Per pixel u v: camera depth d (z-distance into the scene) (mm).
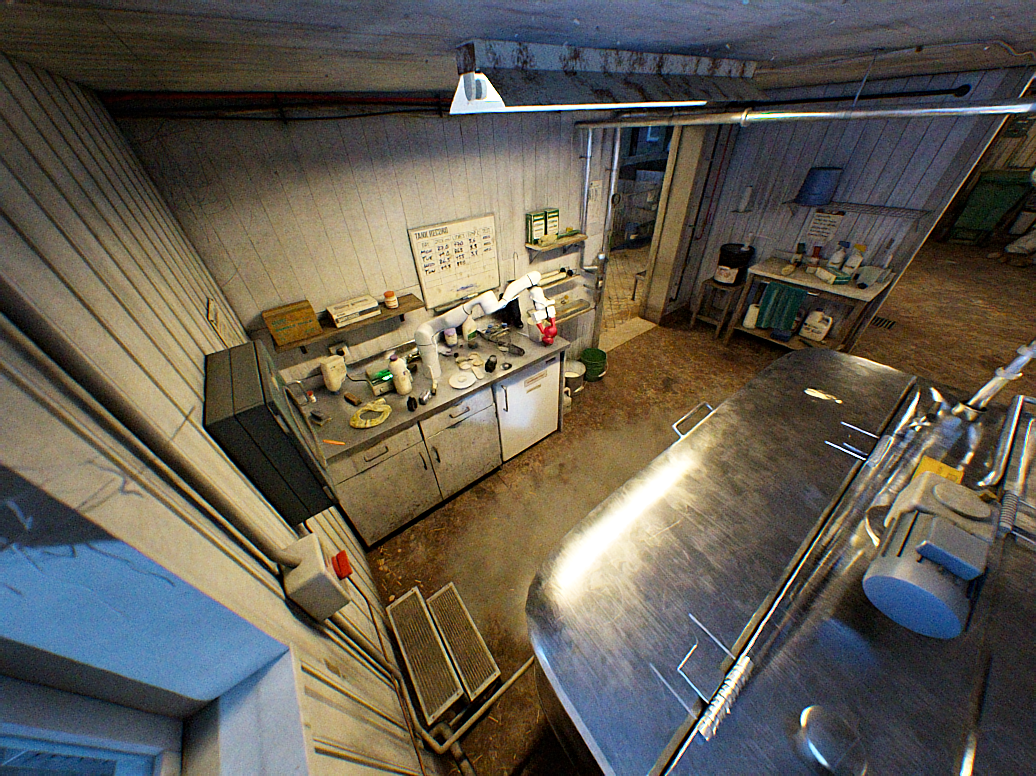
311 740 498
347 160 1556
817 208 3029
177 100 1189
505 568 1958
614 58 887
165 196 1276
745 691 681
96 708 400
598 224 2721
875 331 3811
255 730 494
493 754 1382
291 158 1437
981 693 670
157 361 618
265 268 1560
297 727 495
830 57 1231
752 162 3276
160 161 1230
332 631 835
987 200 5532
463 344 2288
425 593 1872
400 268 1933
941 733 624
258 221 1469
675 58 1006
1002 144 6516
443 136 1748
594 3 512
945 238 6074
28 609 323
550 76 790
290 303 1686
